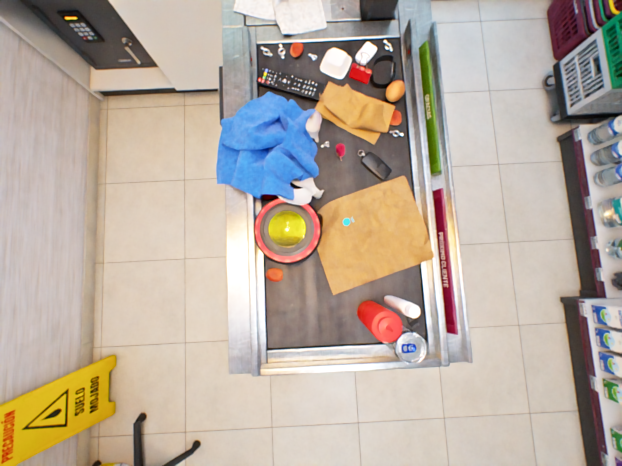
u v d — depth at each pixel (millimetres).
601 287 1375
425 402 1445
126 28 1276
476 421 1435
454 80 1632
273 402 1445
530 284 1508
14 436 1025
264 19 731
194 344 1475
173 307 1495
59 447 1263
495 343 1476
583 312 1356
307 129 652
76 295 1395
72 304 1369
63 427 1190
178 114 1610
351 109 695
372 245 670
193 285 1508
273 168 599
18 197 1139
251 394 1449
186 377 1458
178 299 1500
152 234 1537
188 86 1498
